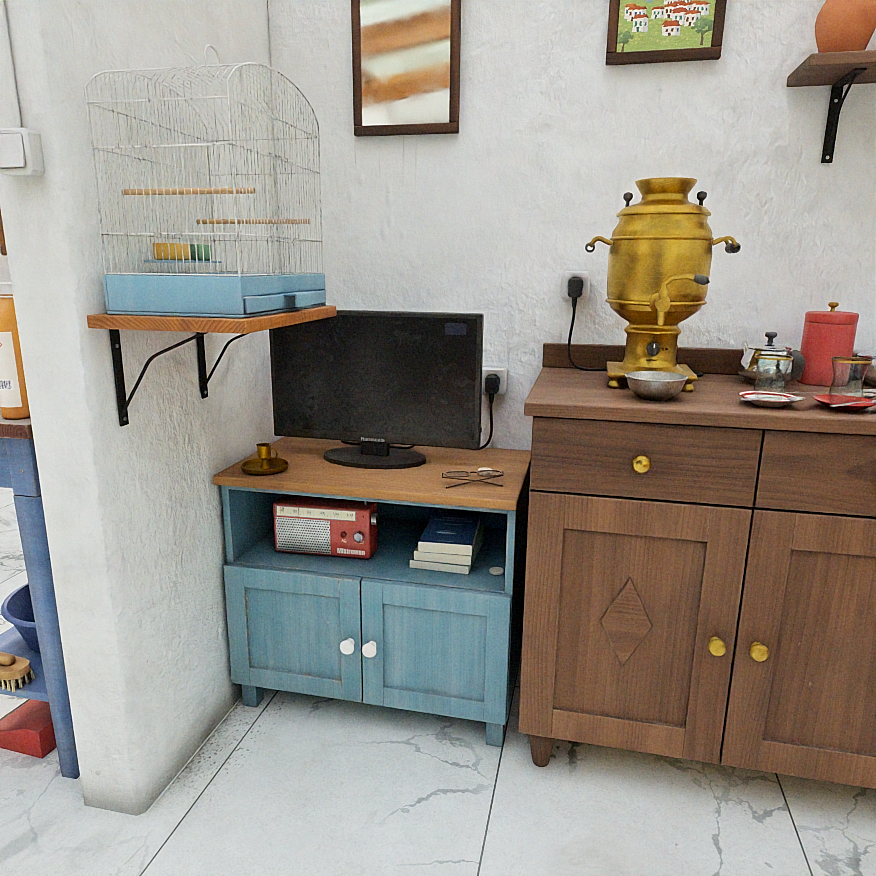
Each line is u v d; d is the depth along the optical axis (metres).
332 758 1.559
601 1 1.518
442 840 1.342
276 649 1.649
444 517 1.733
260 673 1.667
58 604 1.305
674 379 1.339
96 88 1.093
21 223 1.125
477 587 1.510
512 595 1.489
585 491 1.315
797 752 1.347
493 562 1.637
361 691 1.614
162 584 1.408
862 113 1.461
